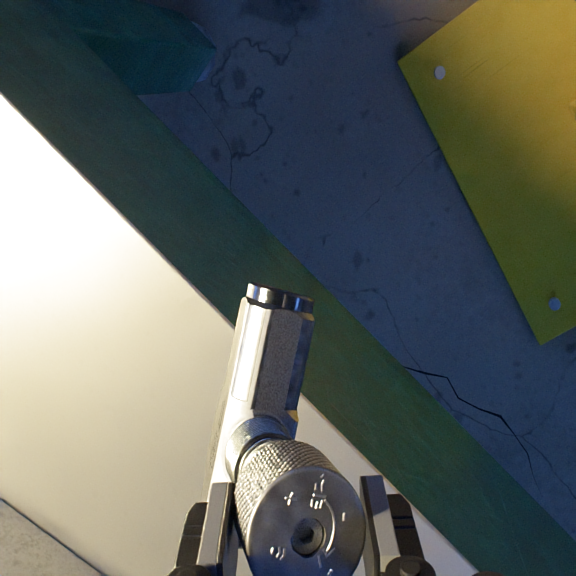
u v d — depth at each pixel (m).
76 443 0.422
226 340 0.387
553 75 1.046
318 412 0.389
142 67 0.852
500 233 1.116
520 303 1.137
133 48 0.784
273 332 0.241
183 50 0.952
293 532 0.177
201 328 0.388
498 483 0.545
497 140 1.083
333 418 0.405
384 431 0.449
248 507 0.178
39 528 0.442
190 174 0.524
